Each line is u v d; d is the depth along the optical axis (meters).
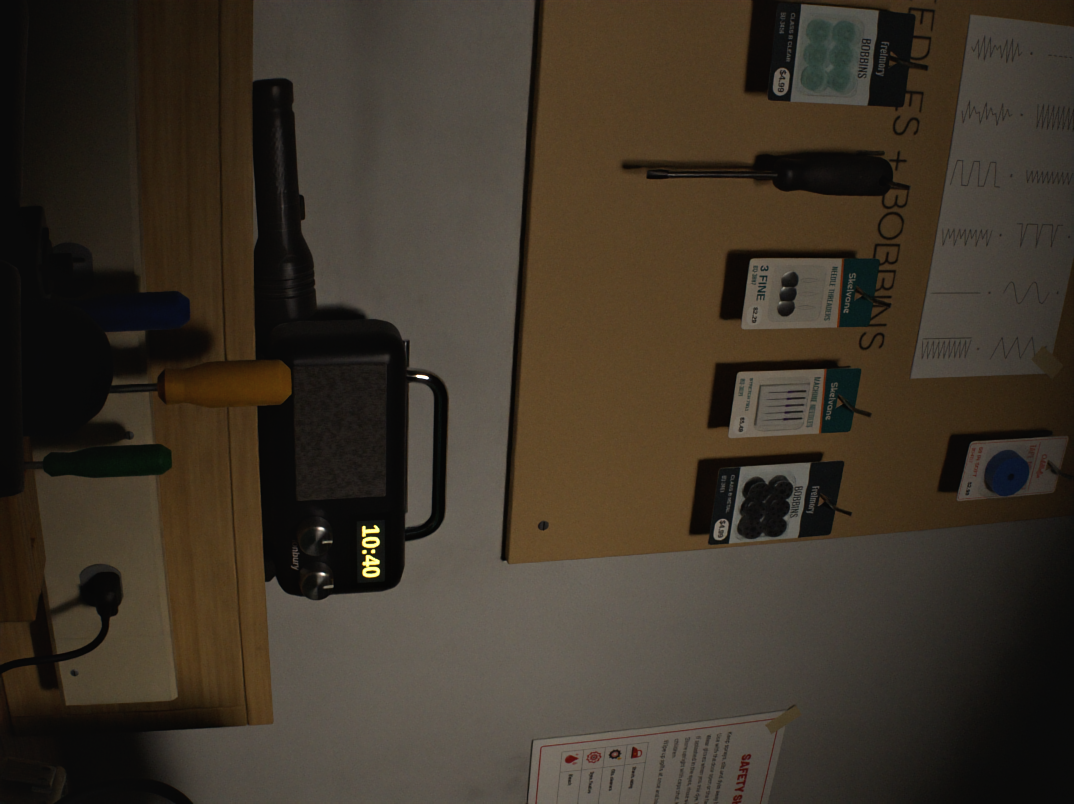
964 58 1.031
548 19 0.945
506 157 1.003
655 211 1.035
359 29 0.932
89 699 0.855
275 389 0.706
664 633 1.252
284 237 0.858
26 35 0.098
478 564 1.166
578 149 0.997
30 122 0.678
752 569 1.241
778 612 1.274
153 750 1.180
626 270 1.052
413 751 1.249
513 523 1.136
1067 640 1.403
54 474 0.704
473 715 1.244
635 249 1.046
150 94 0.725
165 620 0.843
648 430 1.125
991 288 1.140
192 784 1.208
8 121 0.094
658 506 1.163
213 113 0.739
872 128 1.044
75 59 0.669
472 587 1.176
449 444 1.105
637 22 0.961
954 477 1.230
